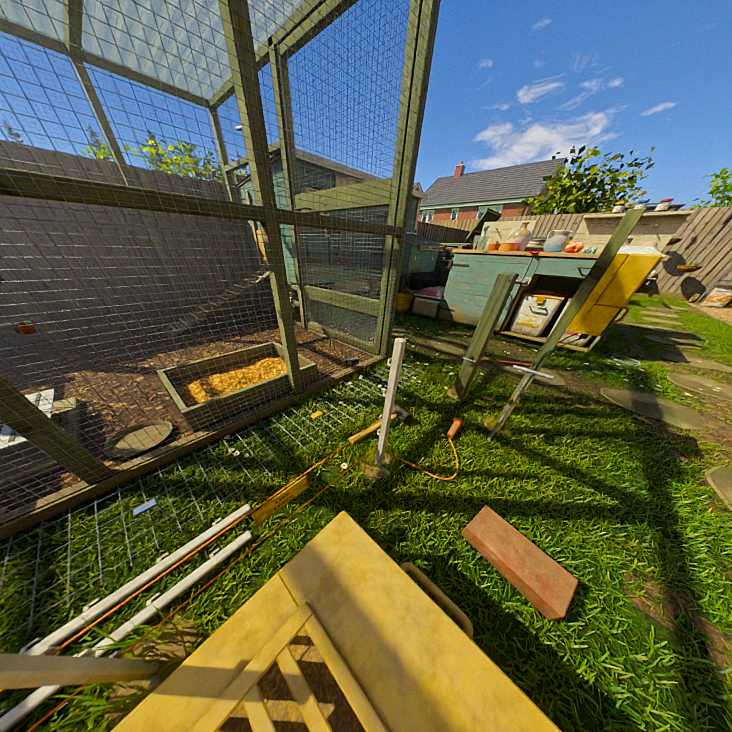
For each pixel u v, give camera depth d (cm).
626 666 44.1
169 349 163.1
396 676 27.6
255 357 140.1
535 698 40.8
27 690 39.7
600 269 59.9
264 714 24.6
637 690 42.2
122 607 49.5
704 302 400.4
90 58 131.7
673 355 186.0
